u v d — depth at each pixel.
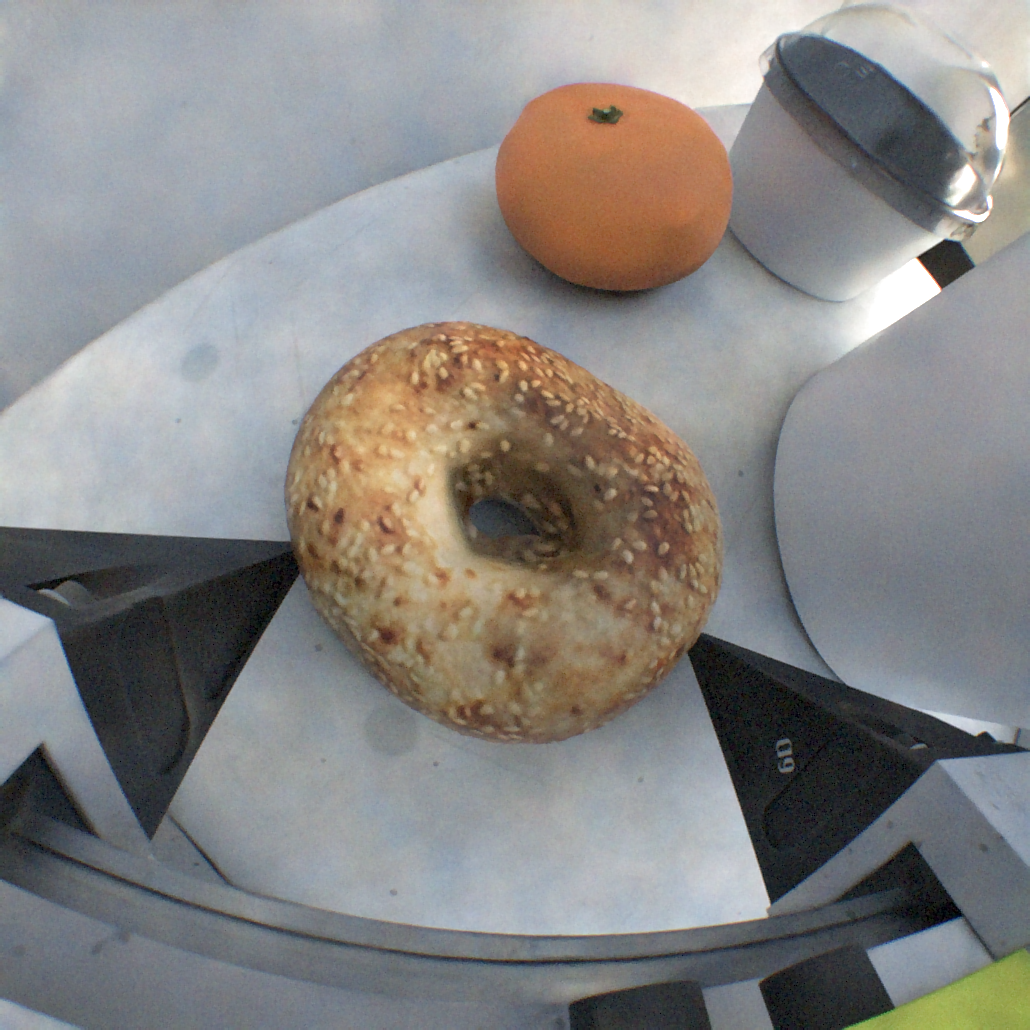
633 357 0.124
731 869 0.099
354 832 0.090
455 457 0.085
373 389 0.079
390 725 0.097
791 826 0.056
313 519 0.073
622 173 0.085
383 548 0.072
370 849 0.089
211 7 0.088
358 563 0.071
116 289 0.156
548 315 0.123
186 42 0.093
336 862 0.087
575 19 0.160
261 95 0.126
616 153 0.084
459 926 0.088
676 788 0.102
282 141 0.150
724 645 0.093
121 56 0.084
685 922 0.095
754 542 0.119
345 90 0.145
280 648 0.096
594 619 0.073
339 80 0.139
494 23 0.146
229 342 0.108
